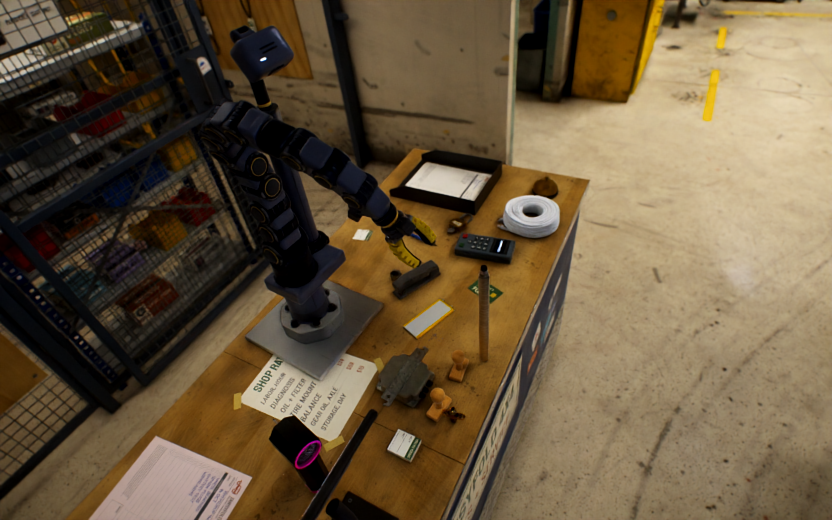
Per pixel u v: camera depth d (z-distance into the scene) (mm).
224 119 737
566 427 1972
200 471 1016
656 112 3802
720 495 1723
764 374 2050
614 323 2333
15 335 1816
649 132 3592
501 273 1354
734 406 1960
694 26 5051
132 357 2364
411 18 2812
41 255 1754
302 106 3720
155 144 2038
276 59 870
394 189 1664
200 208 2440
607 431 1941
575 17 3871
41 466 2101
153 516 957
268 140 719
